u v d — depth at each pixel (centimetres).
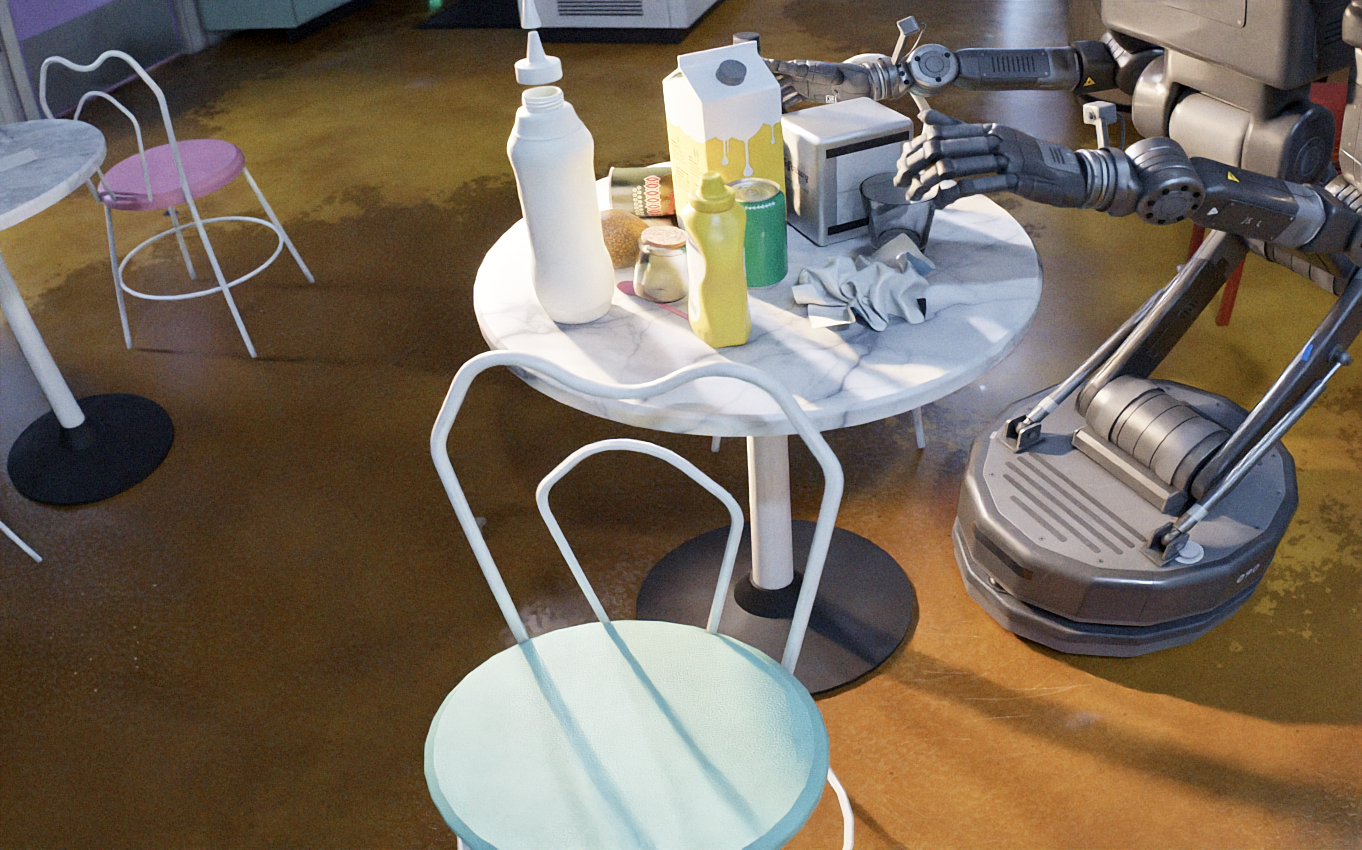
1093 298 224.8
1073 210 266.4
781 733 79.4
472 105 375.5
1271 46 91.9
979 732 118.3
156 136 371.4
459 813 70.7
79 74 416.0
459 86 397.5
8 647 129.8
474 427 196.8
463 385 82.7
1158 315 142.4
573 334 103.1
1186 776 102.7
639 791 73.5
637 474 181.3
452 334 230.1
